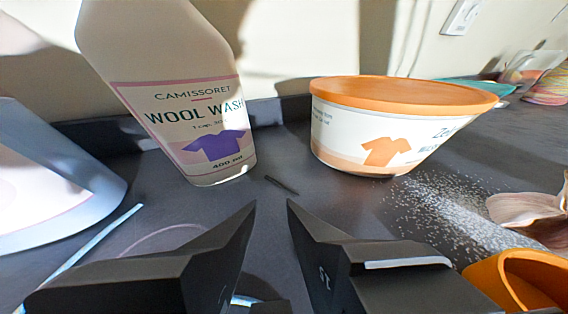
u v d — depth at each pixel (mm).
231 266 67
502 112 377
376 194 155
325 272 55
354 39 261
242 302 85
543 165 200
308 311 85
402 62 355
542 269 89
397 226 127
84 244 112
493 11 384
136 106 91
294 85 267
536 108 409
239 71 214
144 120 98
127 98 87
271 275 98
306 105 289
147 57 77
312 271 67
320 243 58
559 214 101
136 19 69
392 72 362
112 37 69
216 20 170
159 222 126
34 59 134
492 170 190
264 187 160
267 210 138
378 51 302
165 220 128
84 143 176
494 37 471
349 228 125
